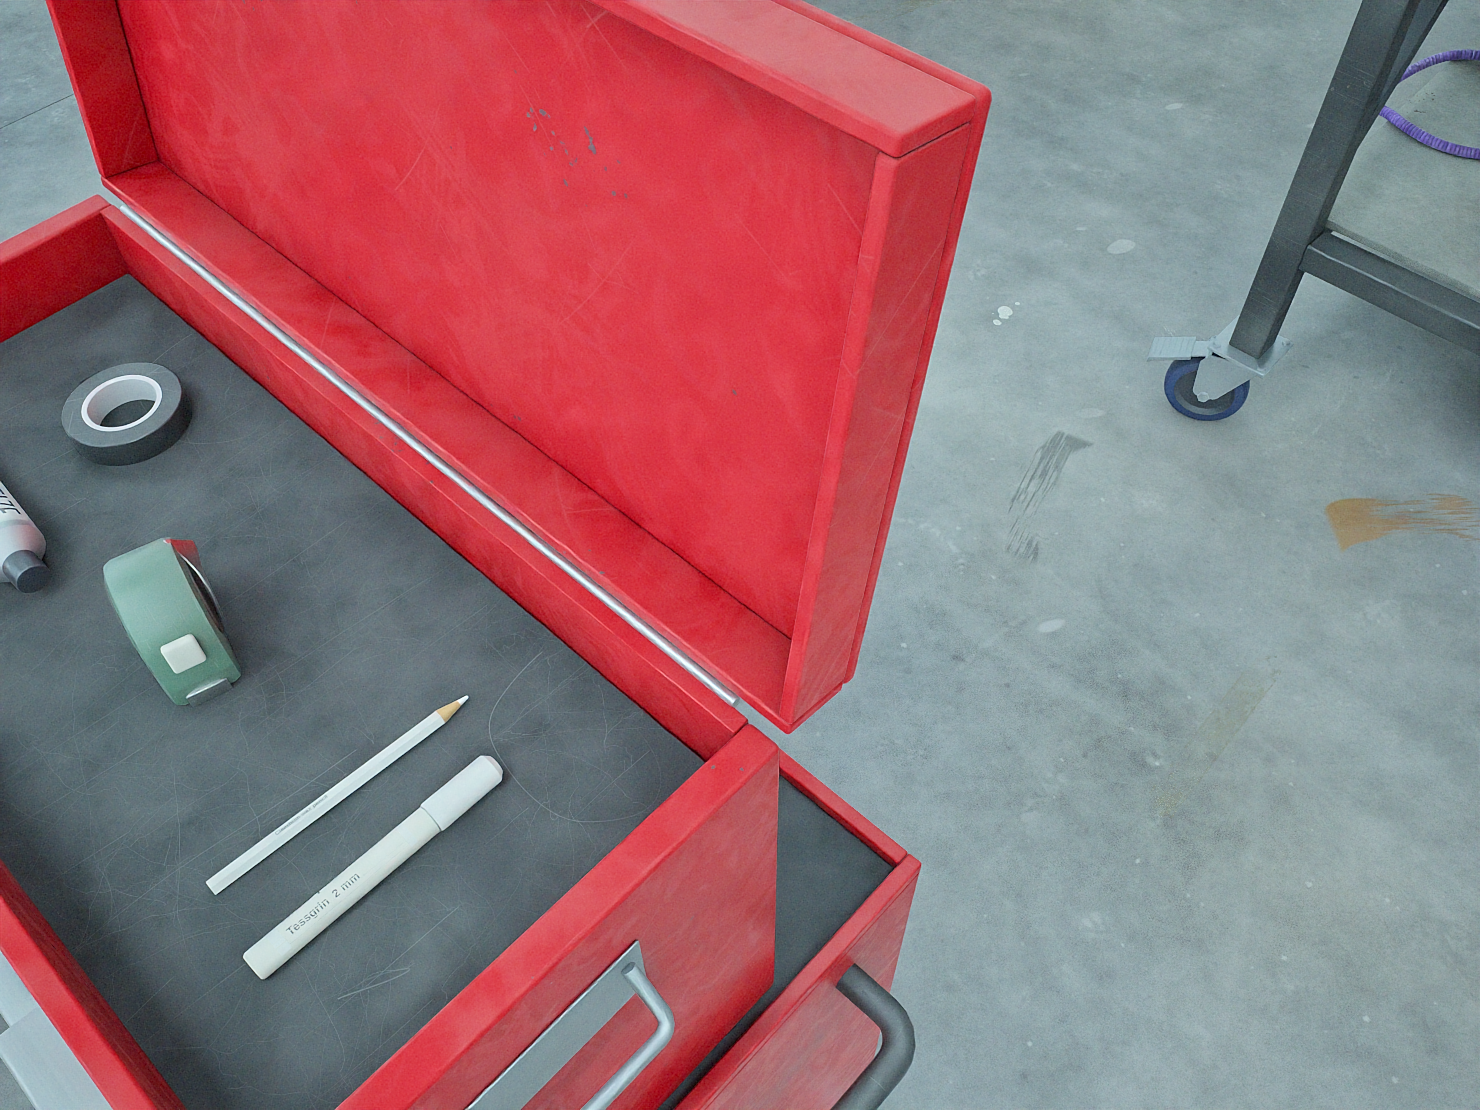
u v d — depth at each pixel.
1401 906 1.478
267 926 0.560
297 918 0.548
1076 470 1.902
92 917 0.563
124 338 0.797
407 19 0.550
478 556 0.670
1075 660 1.695
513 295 0.604
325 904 0.553
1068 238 2.237
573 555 0.613
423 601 0.668
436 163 0.593
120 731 0.622
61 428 0.749
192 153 0.782
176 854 0.581
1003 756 1.608
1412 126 1.761
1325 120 1.529
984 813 1.560
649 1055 0.553
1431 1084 1.355
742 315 0.494
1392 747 1.607
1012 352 2.060
